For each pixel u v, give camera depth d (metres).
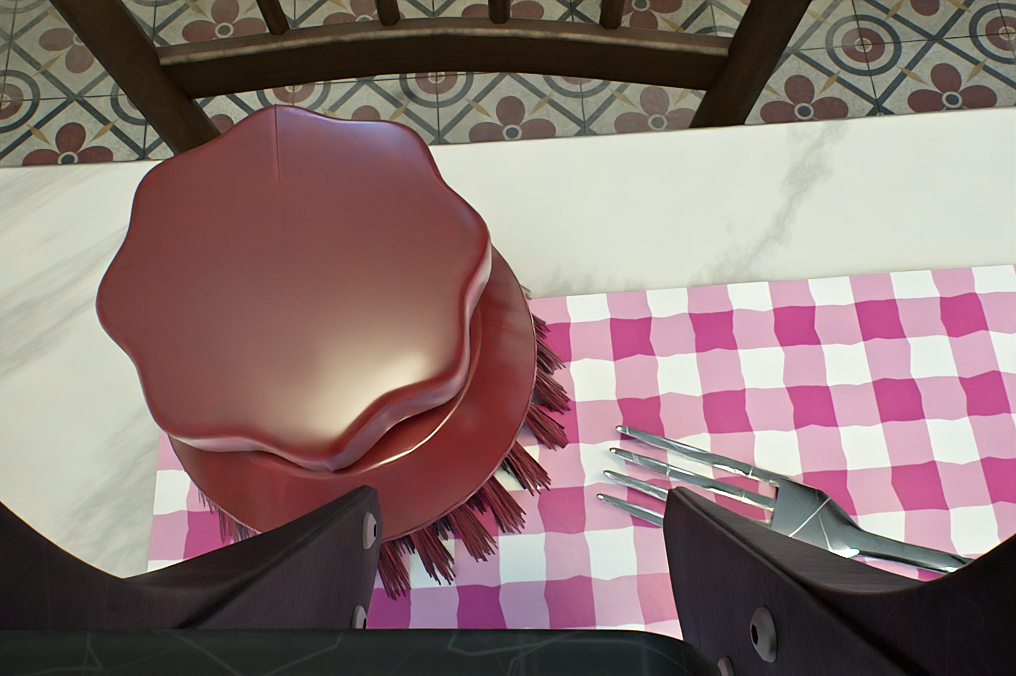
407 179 0.168
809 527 0.236
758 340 0.259
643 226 0.274
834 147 0.283
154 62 0.456
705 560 0.126
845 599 0.079
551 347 0.259
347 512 0.130
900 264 0.268
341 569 0.127
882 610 0.072
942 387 0.253
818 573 0.093
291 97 1.186
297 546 0.108
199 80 0.475
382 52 0.475
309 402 0.152
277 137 0.171
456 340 0.158
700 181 0.279
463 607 0.233
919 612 0.066
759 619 0.098
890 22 1.218
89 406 0.255
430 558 0.233
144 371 0.156
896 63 1.194
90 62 1.209
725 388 0.254
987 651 0.057
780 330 0.260
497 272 0.214
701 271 0.268
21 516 0.244
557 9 1.234
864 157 0.282
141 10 1.239
